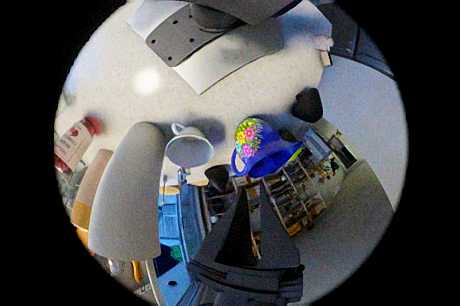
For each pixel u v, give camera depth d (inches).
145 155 4.53
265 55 4.77
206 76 4.91
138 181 3.35
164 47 2.55
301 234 58.76
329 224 40.39
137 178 3.37
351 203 36.59
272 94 7.46
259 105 8.05
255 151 5.91
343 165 121.43
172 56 3.12
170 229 112.81
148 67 3.33
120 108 4.00
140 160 4.04
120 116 4.37
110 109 3.49
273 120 9.88
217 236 2.01
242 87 6.47
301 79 6.61
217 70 4.81
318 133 64.56
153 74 3.81
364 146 13.20
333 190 88.54
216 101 6.81
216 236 2.01
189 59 3.81
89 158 4.03
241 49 4.03
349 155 130.14
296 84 6.99
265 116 9.18
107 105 3.14
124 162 3.13
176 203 46.76
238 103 7.43
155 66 3.51
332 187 98.50
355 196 38.29
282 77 6.31
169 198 111.25
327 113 28.19
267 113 8.95
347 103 17.43
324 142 57.56
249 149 6.28
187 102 6.16
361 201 24.69
